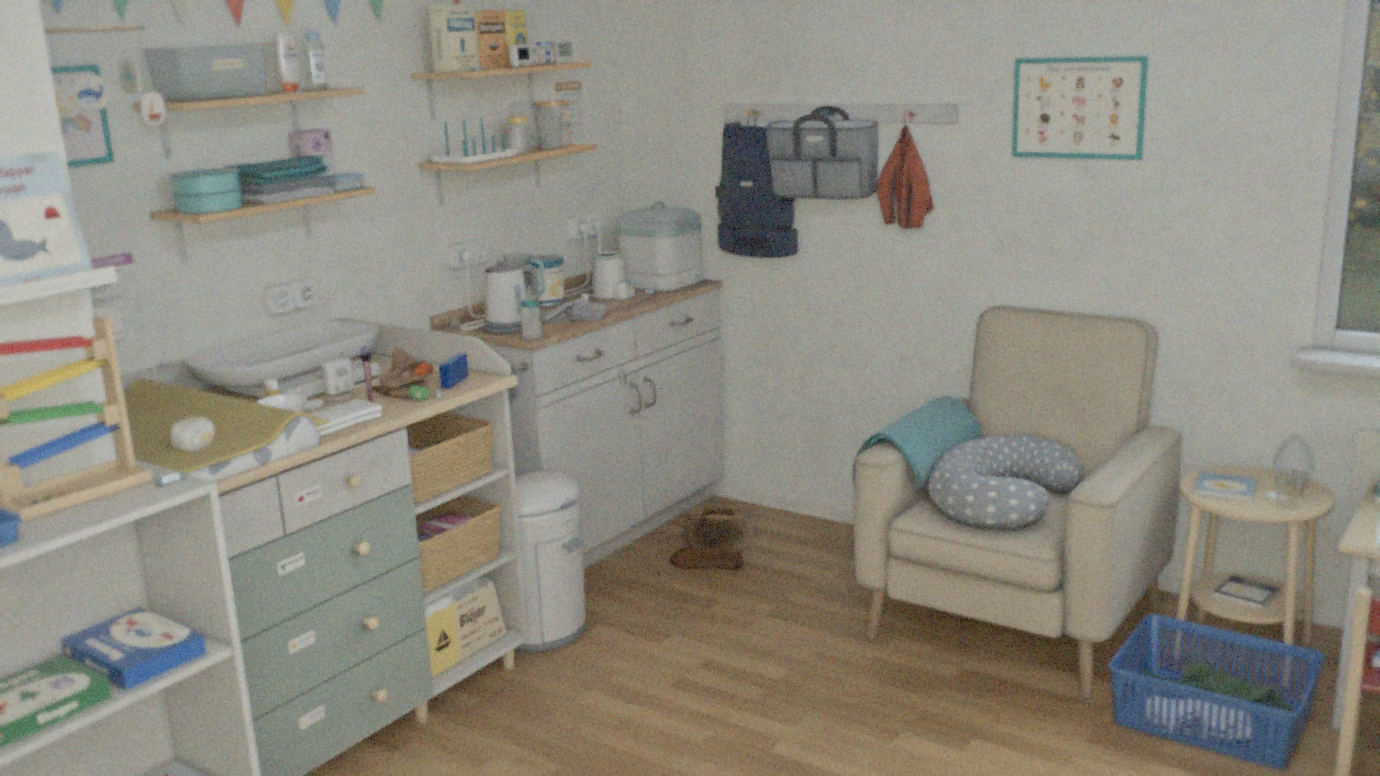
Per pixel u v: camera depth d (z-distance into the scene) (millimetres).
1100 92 3809
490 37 4073
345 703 3175
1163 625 3559
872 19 4184
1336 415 3664
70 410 2274
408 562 3291
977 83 4033
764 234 4552
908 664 3698
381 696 3227
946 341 4322
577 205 4740
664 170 4825
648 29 4706
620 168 4920
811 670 3688
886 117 4228
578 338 4144
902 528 3606
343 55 3779
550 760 3293
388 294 4043
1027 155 3983
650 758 3283
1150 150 3778
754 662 3747
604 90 4781
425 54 4039
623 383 4359
